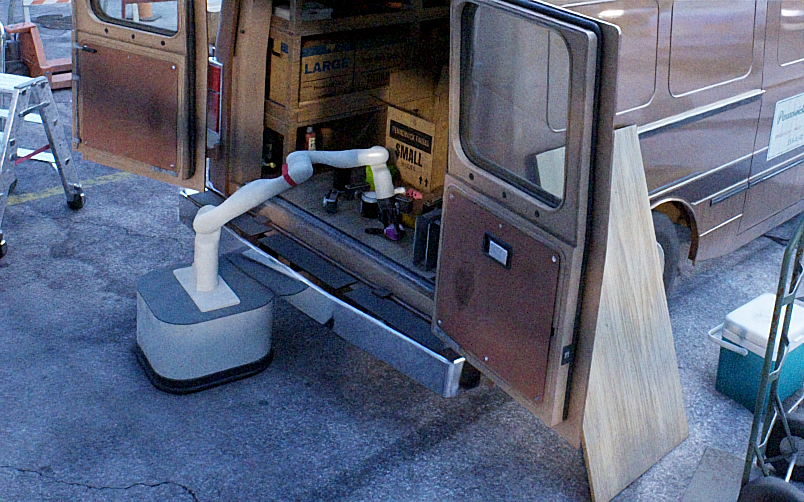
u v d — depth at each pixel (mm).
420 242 3635
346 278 3642
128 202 5098
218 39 4144
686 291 4779
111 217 4907
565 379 2731
